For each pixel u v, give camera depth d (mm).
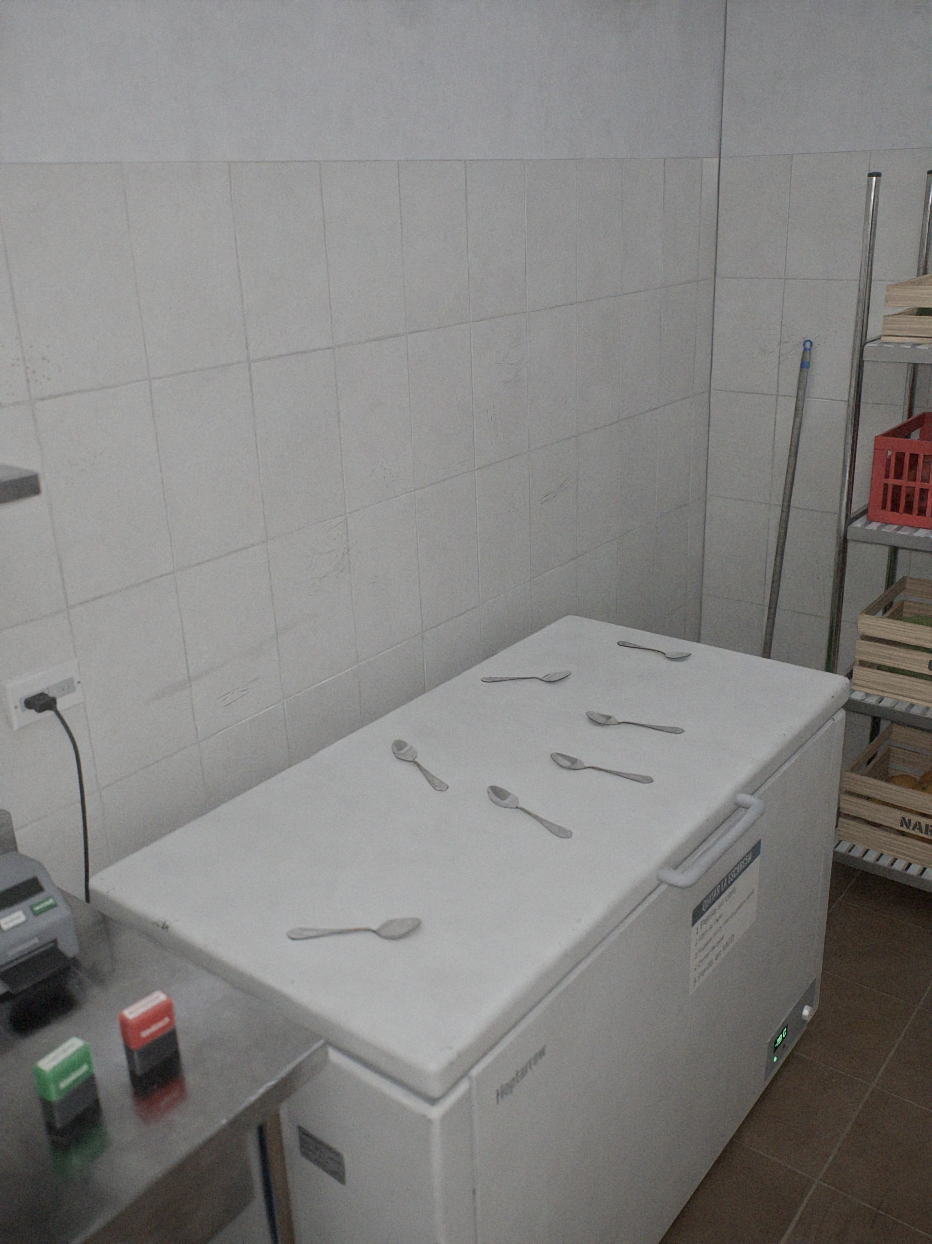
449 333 2255
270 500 1958
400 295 2120
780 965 2221
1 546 1574
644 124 2681
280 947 1480
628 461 2925
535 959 1439
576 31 2400
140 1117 1201
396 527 2240
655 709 2106
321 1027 1383
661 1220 1962
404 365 2167
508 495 2525
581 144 2494
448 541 2384
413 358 2183
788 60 2822
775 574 3131
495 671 2296
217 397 1824
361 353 2067
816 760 2152
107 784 1798
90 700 1742
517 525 2577
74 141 1548
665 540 3177
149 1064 1264
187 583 1850
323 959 1454
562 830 1722
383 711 2320
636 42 2588
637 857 1648
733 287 3083
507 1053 1403
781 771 2014
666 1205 1968
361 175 1981
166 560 1806
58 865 1754
